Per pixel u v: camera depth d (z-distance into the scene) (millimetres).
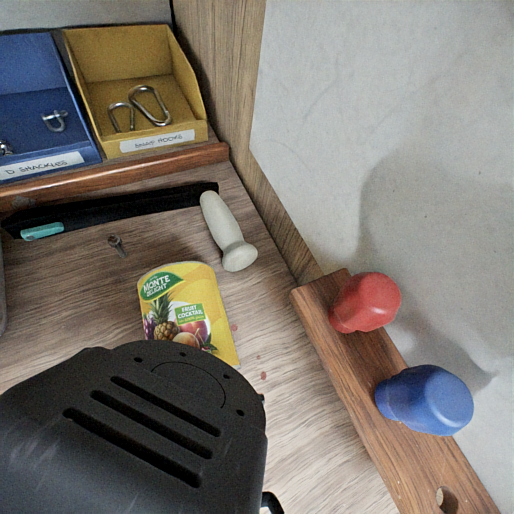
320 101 188
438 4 109
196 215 368
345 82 164
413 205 150
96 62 426
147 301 245
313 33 174
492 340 135
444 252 142
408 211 154
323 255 252
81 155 362
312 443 270
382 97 145
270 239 368
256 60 263
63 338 280
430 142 130
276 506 150
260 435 72
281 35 202
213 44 339
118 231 341
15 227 301
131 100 428
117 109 427
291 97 216
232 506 50
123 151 386
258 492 56
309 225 257
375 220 179
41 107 407
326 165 205
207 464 56
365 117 159
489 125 107
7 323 279
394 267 178
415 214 150
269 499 154
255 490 56
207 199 345
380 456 169
